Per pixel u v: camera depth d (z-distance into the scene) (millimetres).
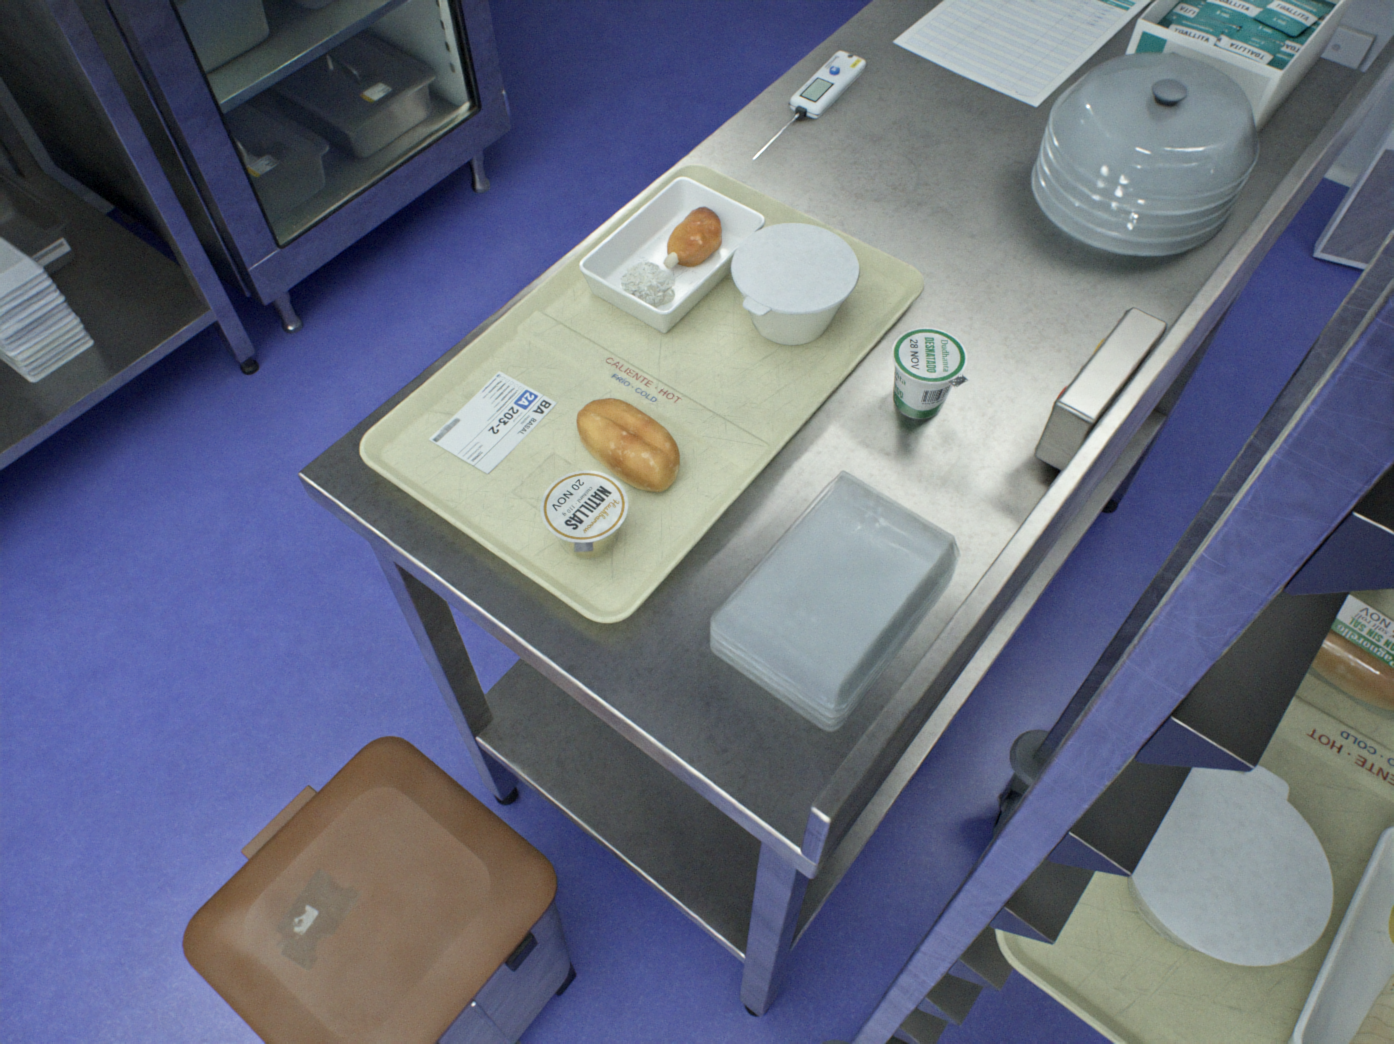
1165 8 1315
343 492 1017
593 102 2796
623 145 2701
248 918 1183
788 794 853
